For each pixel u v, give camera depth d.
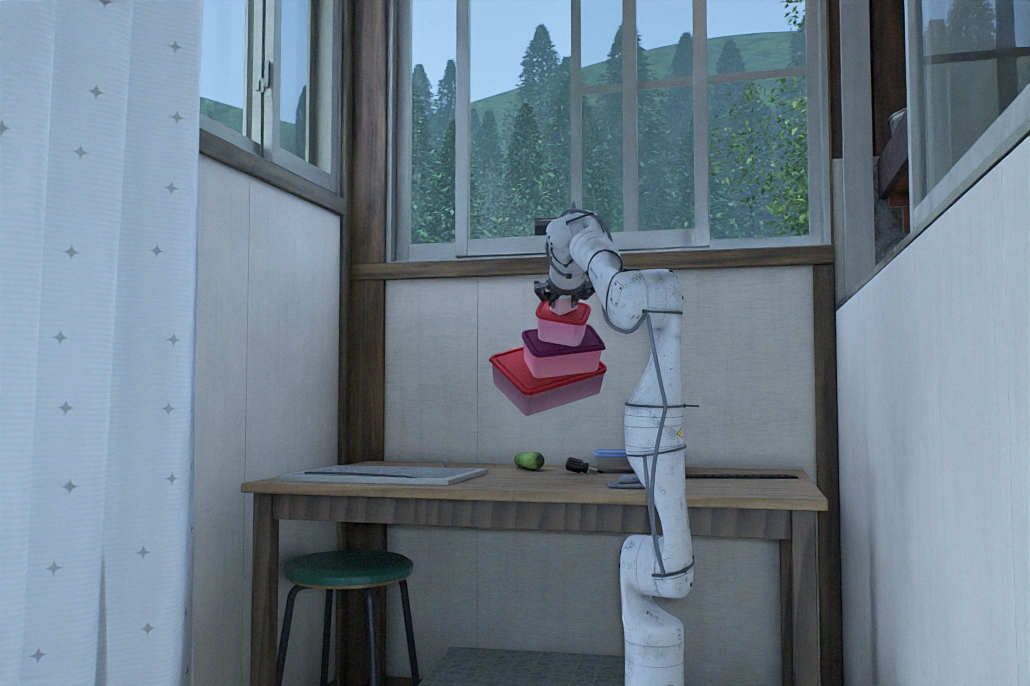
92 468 1.473
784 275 2.284
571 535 2.388
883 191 2.154
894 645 1.415
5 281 1.292
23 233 1.303
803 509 1.599
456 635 2.454
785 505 1.607
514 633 2.413
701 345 2.328
